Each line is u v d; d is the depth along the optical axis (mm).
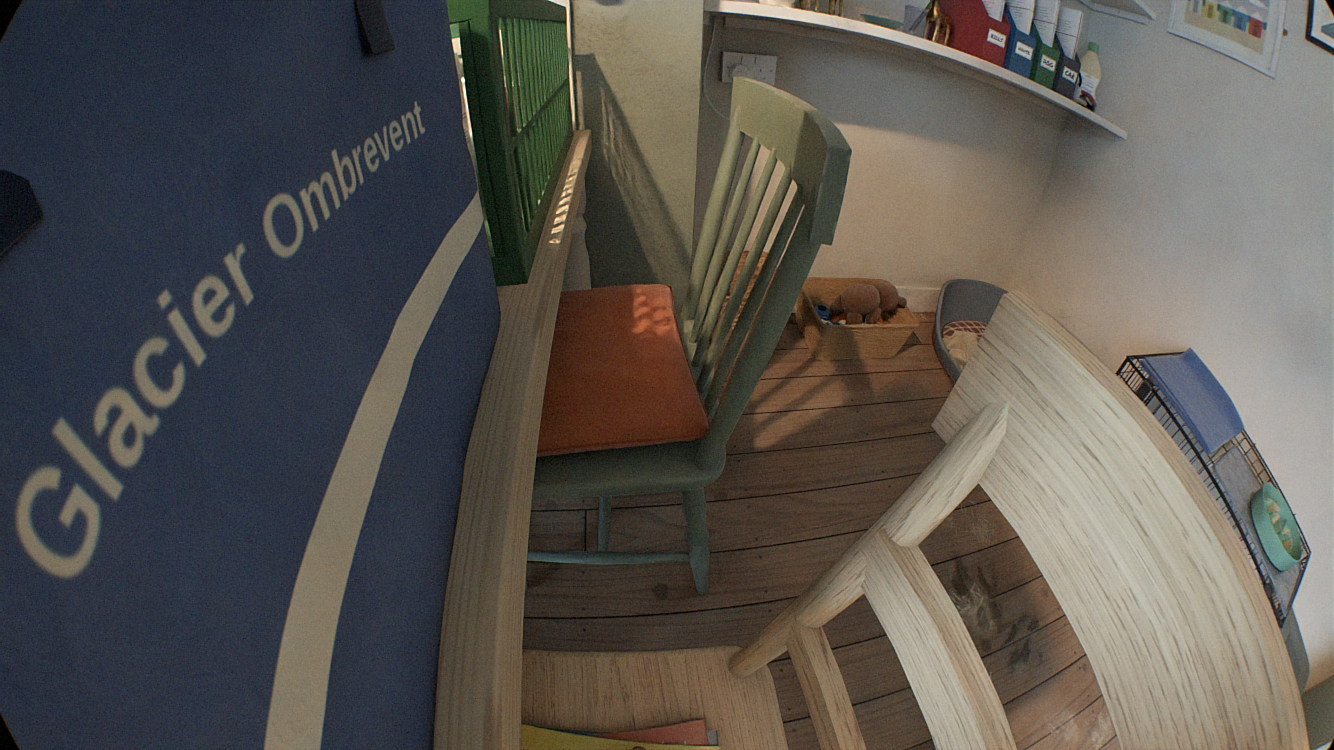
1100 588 105
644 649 798
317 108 89
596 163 859
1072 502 123
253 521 70
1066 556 125
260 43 57
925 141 1170
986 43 712
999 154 1186
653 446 621
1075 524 121
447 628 169
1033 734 557
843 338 1346
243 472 69
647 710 372
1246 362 498
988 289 1525
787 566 935
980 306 1579
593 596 878
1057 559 129
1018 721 592
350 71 104
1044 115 1056
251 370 75
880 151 1200
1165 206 728
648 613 855
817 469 1127
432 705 136
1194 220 626
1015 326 141
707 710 373
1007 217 1371
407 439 161
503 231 331
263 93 65
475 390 258
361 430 126
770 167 511
